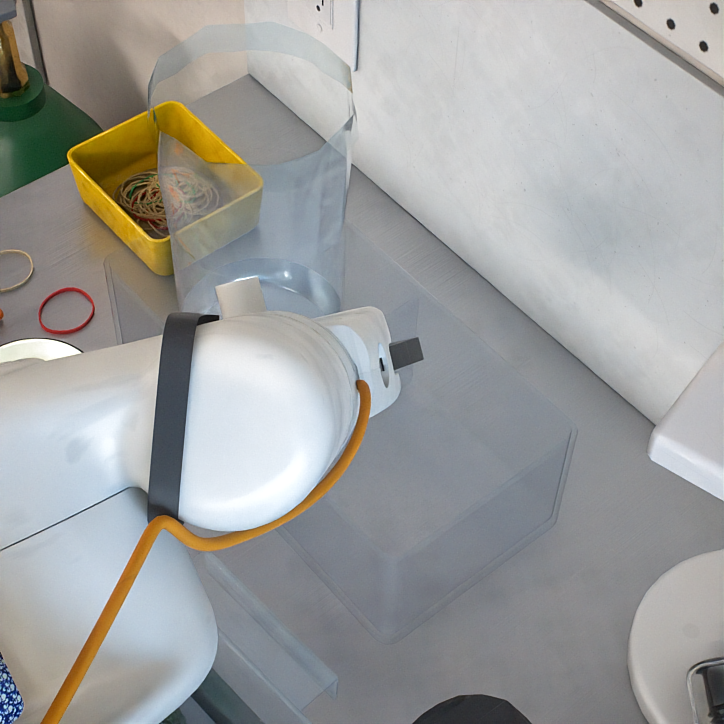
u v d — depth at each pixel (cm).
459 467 105.5
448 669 95.7
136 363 51.0
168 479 50.1
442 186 114.9
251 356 49.9
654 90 90.1
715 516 103.6
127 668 50.7
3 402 50.8
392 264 117.7
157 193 118.6
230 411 49.9
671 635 95.4
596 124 96.1
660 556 101.4
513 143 104.5
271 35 124.7
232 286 60.6
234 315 60.7
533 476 105.2
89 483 51.0
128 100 158.8
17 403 50.6
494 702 89.7
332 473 58.2
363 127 120.1
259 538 101.4
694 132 89.2
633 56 90.1
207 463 50.1
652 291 100.3
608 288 104.2
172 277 116.2
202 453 50.1
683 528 102.9
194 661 51.9
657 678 93.6
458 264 117.9
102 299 114.6
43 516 50.5
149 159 123.6
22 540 50.8
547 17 94.7
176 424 49.9
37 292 114.9
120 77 157.4
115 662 50.7
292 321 58.9
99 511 51.2
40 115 140.6
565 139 99.5
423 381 110.4
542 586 99.7
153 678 50.4
